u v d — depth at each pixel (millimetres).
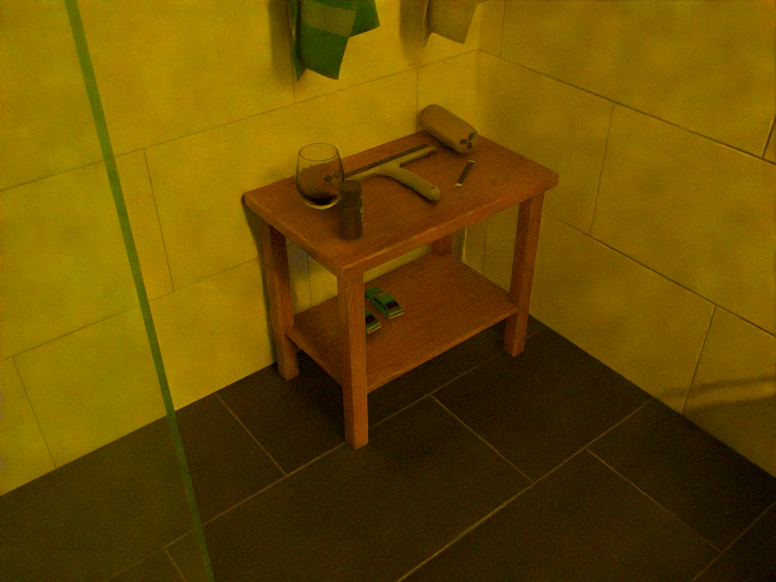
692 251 1429
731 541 1357
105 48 1176
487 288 1720
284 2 1330
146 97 1254
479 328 1611
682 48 1292
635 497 1434
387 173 1475
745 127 1256
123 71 1210
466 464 1499
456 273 1767
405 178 1435
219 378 1654
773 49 1173
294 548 1348
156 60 1235
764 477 1471
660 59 1333
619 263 1583
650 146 1416
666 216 1446
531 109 1618
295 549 1346
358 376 1419
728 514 1403
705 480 1466
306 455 1518
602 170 1527
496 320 1637
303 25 1236
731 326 1422
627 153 1463
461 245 1969
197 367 1600
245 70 1344
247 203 1440
